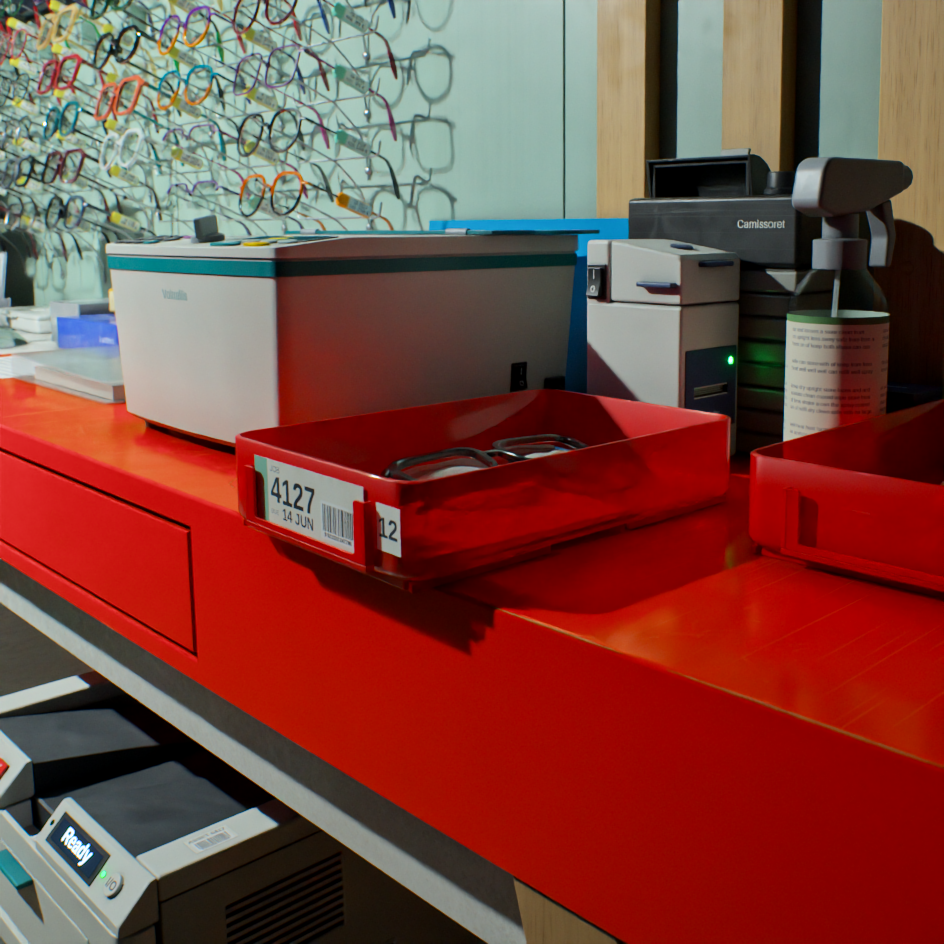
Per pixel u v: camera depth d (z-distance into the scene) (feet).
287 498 1.784
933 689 1.242
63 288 6.218
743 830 1.249
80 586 2.678
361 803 2.080
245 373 2.422
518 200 3.467
